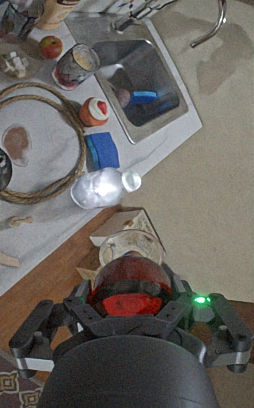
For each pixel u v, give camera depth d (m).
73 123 0.544
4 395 1.042
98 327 0.117
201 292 1.730
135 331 0.124
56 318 0.157
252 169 0.989
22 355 0.108
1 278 0.401
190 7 0.742
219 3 0.468
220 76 0.851
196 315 0.155
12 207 0.433
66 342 0.116
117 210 1.787
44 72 0.502
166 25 0.846
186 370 0.069
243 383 1.724
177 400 0.054
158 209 1.526
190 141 1.117
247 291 1.413
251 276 1.326
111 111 0.637
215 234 1.338
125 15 0.629
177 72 0.928
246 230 1.183
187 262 1.637
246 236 1.203
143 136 0.710
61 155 0.518
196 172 1.195
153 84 0.929
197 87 0.940
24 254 0.439
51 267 1.394
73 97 0.554
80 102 0.567
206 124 1.015
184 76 0.945
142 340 0.081
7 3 0.392
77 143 0.551
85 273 1.449
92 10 0.613
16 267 0.424
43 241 0.469
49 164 0.496
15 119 0.450
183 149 1.168
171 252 1.687
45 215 0.479
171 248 1.662
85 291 0.183
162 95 0.936
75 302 0.161
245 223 1.165
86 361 0.072
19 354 0.107
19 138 0.453
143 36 0.792
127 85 0.956
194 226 1.410
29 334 0.120
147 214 1.620
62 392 0.060
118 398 0.053
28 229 0.451
